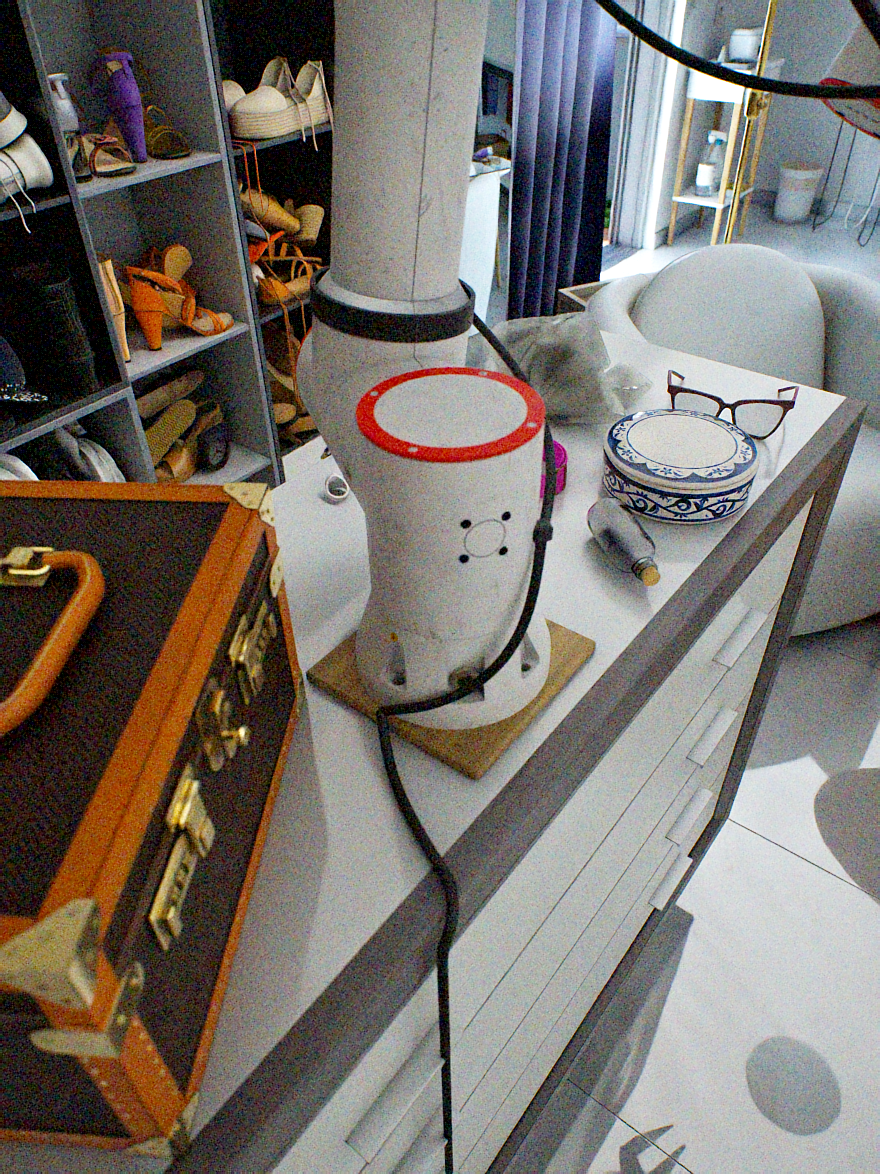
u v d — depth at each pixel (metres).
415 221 0.537
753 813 1.699
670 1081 1.322
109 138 1.533
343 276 0.571
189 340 1.810
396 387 0.541
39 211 1.504
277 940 0.490
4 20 1.287
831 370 2.168
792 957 1.471
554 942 0.819
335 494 0.850
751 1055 1.349
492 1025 0.751
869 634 2.094
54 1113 0.382
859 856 1.620
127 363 1.727
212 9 1.879
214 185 1.707
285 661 0.580
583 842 0.753
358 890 0.514
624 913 1.078
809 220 4.638
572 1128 1.275
